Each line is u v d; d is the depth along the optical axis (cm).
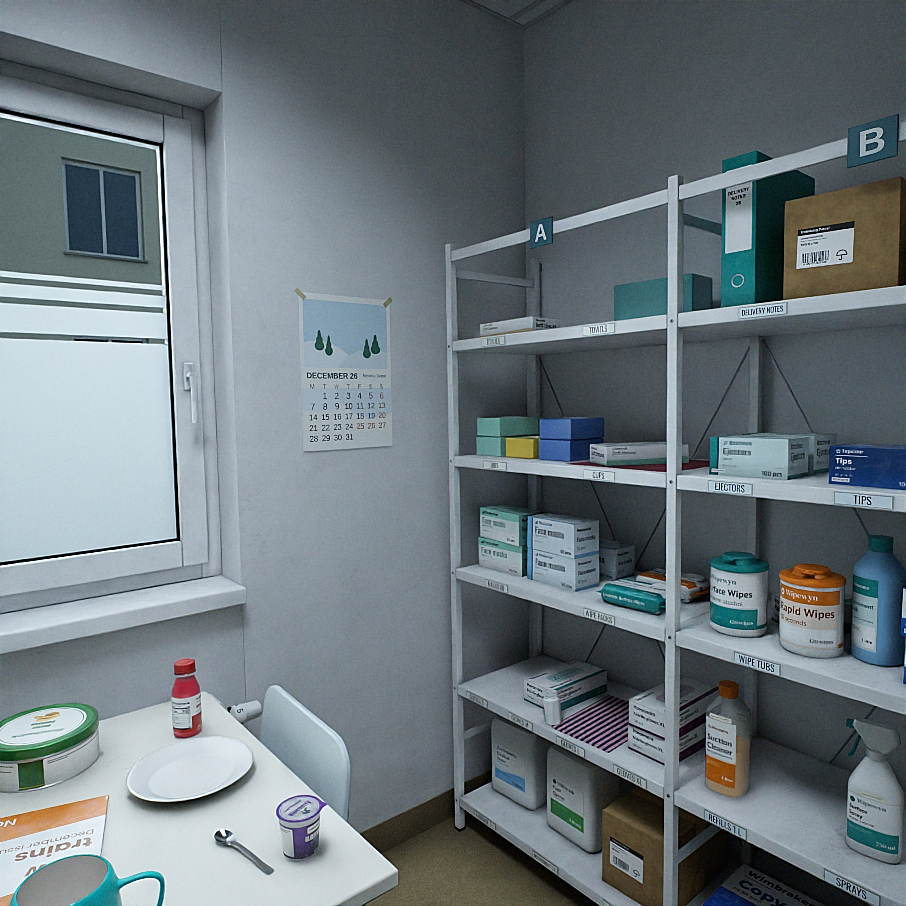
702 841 167.0
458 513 213.9
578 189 218.9
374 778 207.5
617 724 187.5
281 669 186.1
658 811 177.5
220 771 122.6
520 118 234.4
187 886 94.1
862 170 154.8
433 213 212.3
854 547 160.7
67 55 149.6
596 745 176.4
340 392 193.6
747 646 143.5
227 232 171.4
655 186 196.9
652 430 202.4
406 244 206.3
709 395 187.5
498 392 233.5
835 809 147.9
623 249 206.8
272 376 180.7
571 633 232.2
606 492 217.1
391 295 203.7
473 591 230.2
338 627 197.0
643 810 178.1
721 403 183.3
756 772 163.0
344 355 193.9
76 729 124.3
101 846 102.3
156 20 158.3
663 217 195.4
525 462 187.3
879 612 130.9
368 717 205.1
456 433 211.9
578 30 215.2
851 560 161.4
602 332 163.9
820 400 164.8
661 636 156.1
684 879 169.3
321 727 124.2
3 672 144.7
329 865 98.0
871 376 155.8
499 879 198.1
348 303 194.0
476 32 220.2
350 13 190.6
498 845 213.3
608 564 197.0
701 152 185.2
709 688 179.3
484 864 204.6
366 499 201.2
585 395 221.5
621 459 172.7
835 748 166.6
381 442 203.3
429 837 217.7
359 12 192.5
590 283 217.3
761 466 142.2
